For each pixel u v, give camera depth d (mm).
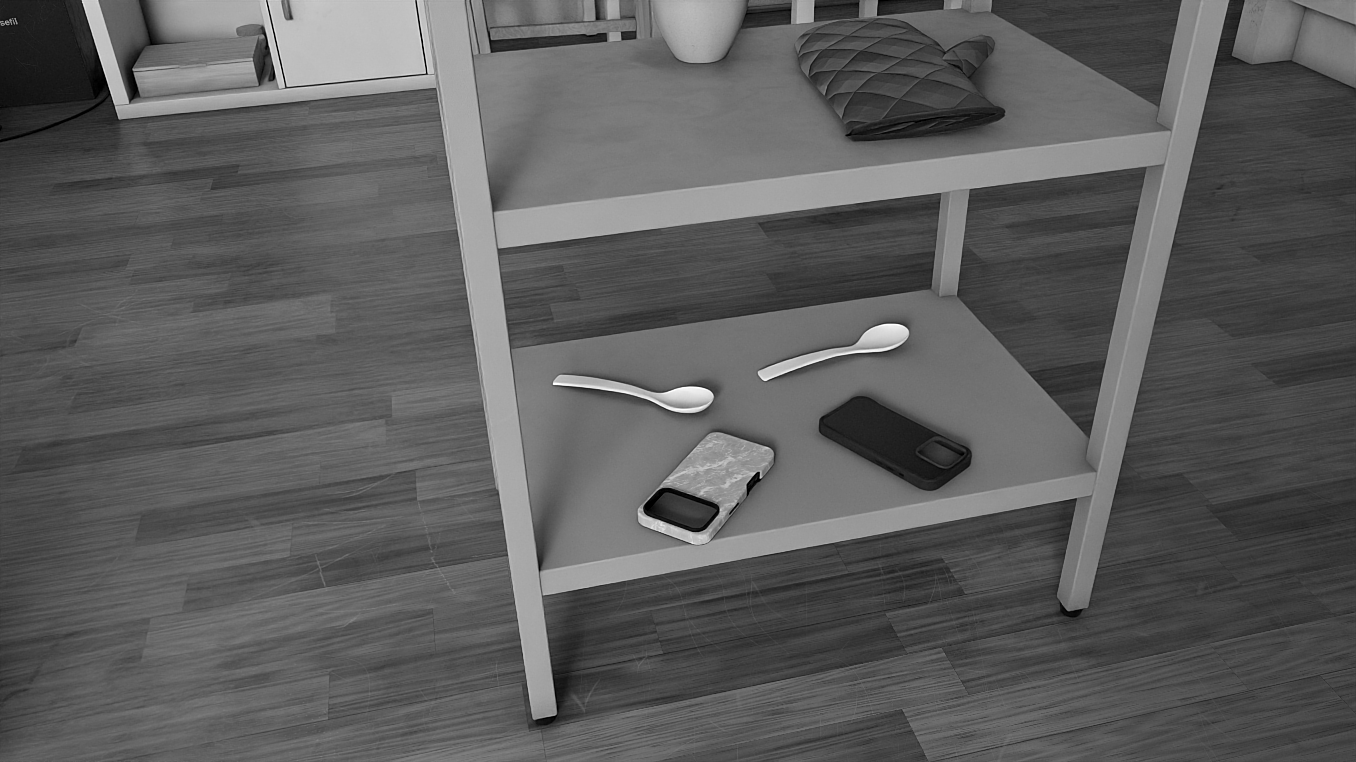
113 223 2146
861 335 1336
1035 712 1110
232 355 1725
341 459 1493
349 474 1465
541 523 1064
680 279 1893
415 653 1198
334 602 1267
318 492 1435
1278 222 2012
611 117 976
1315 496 1375
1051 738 1083
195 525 1387
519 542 981
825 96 989
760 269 1915
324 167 2354
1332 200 2083
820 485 1100
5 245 2077
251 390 1640
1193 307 1767
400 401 1605
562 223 834
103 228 2128
